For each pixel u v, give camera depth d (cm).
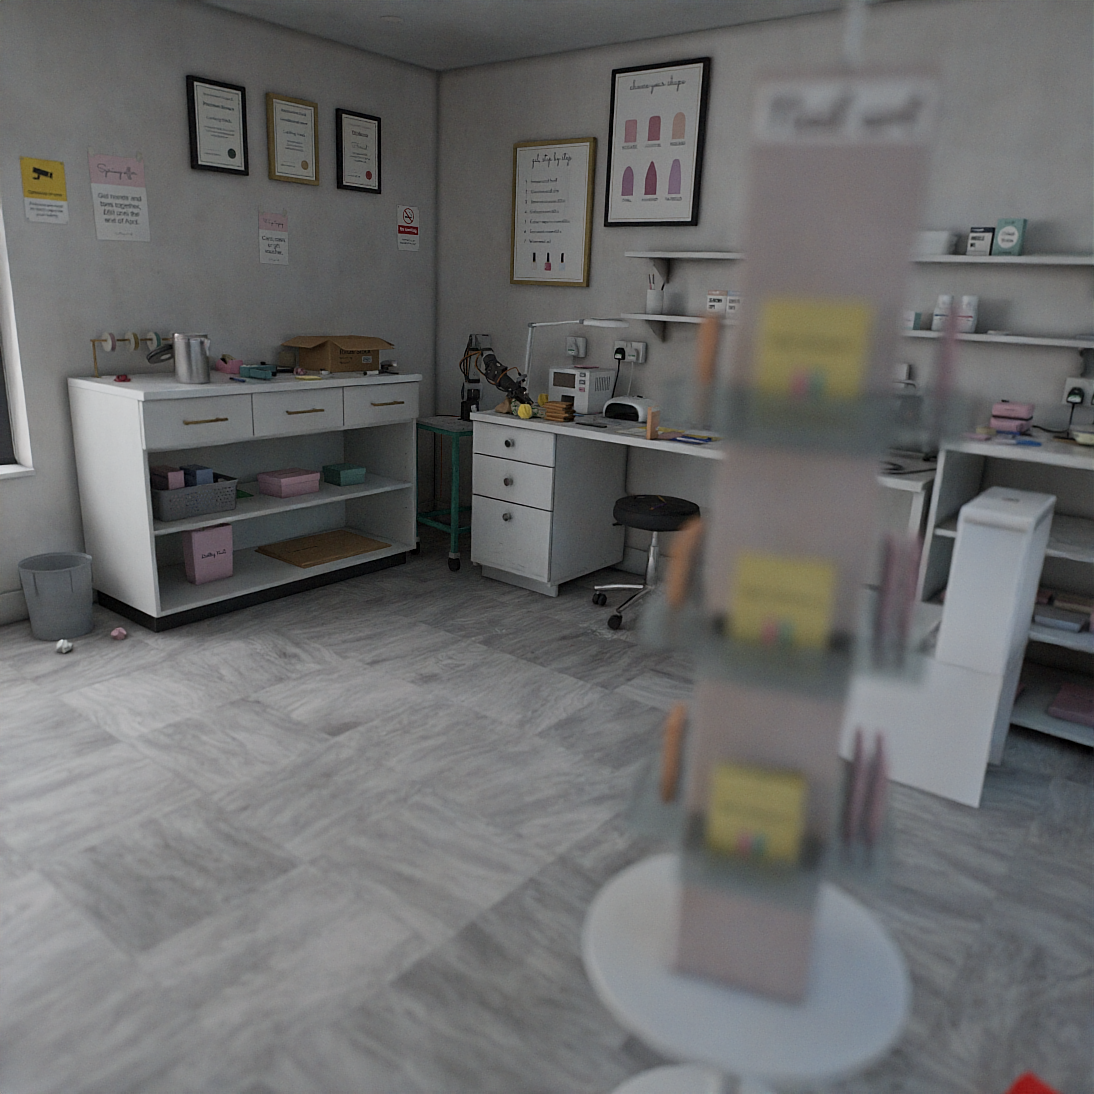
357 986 169.2
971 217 308.4
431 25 362.5
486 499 392.9
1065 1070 156.6
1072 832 228.8
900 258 87.0
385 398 386.5
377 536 434.2
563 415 368.3
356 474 403.3
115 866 200.4
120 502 324.7
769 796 100.0
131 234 341.3
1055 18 282.3
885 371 90.1
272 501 367.9
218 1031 157.7
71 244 325.3
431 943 181.1
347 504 446.1
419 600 377.6
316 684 295.2
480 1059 154.3
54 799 224.7
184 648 319.1
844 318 84.9
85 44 315.0
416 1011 164.0
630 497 366.1
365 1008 164.1
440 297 469.8
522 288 435.2
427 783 239.4
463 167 443.2
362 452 431.2
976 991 174.1
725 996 112.9
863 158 85.9
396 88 424.1
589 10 334.6
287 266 397.8
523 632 347.3
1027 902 201.0
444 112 443.8
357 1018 161.8
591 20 347.0
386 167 429.1
